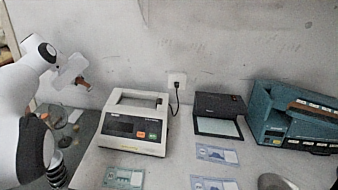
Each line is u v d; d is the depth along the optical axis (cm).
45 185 65.0
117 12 78.3
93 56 89.9
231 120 77.0
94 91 99.2
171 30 76.9
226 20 70.9
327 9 62.8
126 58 86.7
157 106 71.0
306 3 63.3
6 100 32.0
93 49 88.3
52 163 58.9
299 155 62.9
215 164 60.4
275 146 65.4
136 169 58.5
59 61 73.5
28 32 91.8
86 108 105.8
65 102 107.2
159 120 64.9
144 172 58.2
